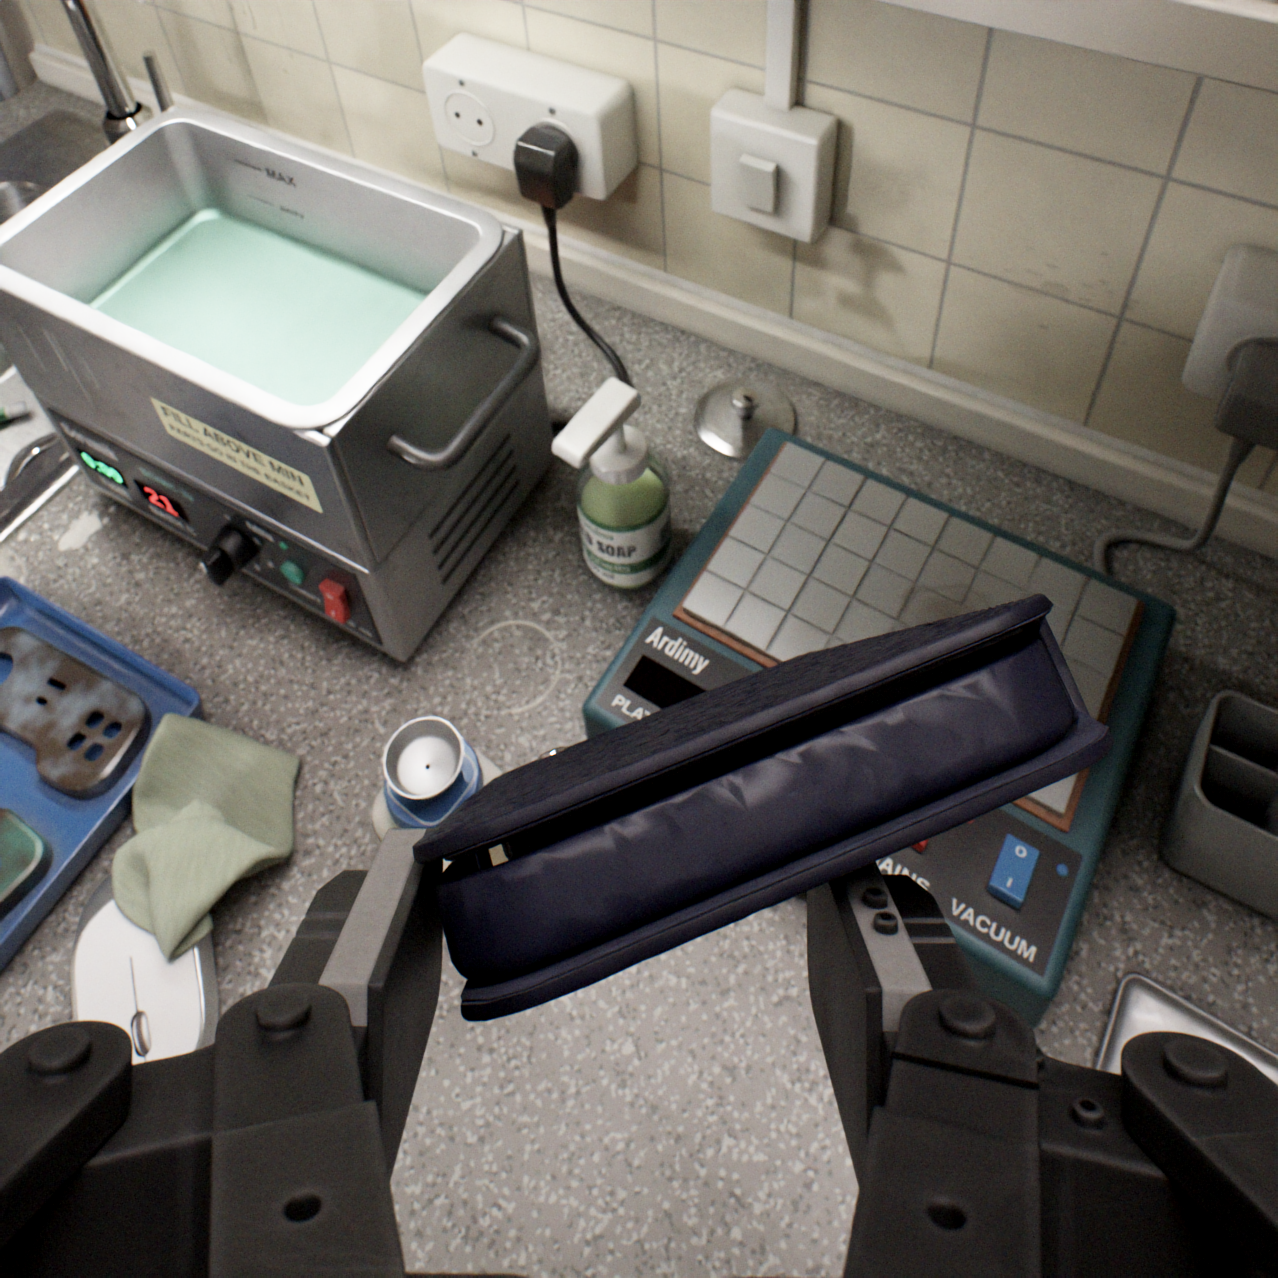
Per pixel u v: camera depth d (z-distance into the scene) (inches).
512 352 25.62
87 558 28.80
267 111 38.97
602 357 32.66
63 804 24.20
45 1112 3.72
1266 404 21.48
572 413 31.23
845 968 4.89
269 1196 3.12
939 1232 3.01
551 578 27.54
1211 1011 20.31
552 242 30.84
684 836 4.99
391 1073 4.64
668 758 5.03
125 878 21.77
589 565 27.17
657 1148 19.39
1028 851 19.92
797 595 23.77
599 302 34.29
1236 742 22.16
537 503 29.15
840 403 30.89
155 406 23.53
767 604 23.66
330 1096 3.80
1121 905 21.63
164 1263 3.84
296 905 22.55
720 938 21.65
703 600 23.75
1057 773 5.06
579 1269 18.32
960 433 29.76
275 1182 3.17
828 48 25.28
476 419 22.59
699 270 32.13
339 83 35.78
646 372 32.14
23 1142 3.59
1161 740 23.82
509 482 27.49
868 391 30.66
